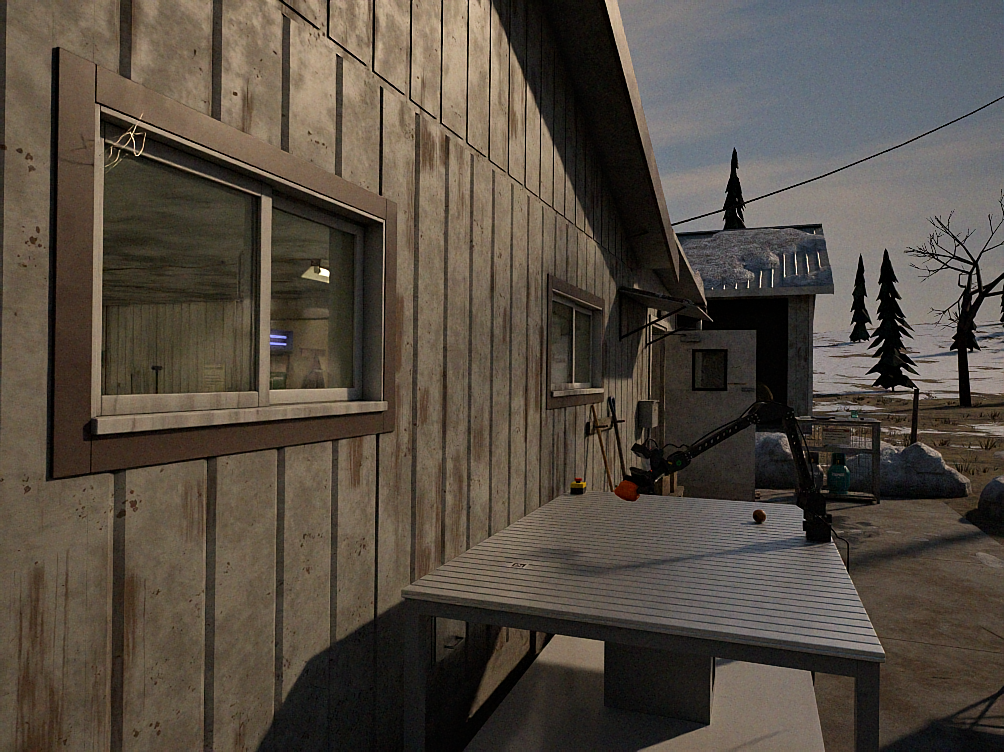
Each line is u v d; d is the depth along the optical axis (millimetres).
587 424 4557
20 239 1131
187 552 1460
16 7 1122
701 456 7598
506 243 3175
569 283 4131
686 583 2067
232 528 1580
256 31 1639
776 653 1641
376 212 2127
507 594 1945
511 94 3214
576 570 2193
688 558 2357
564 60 4023
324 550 1907
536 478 3606
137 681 1347
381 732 2194
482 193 2910
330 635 1949
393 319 2228
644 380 6584
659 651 2516
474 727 2873
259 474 1662
